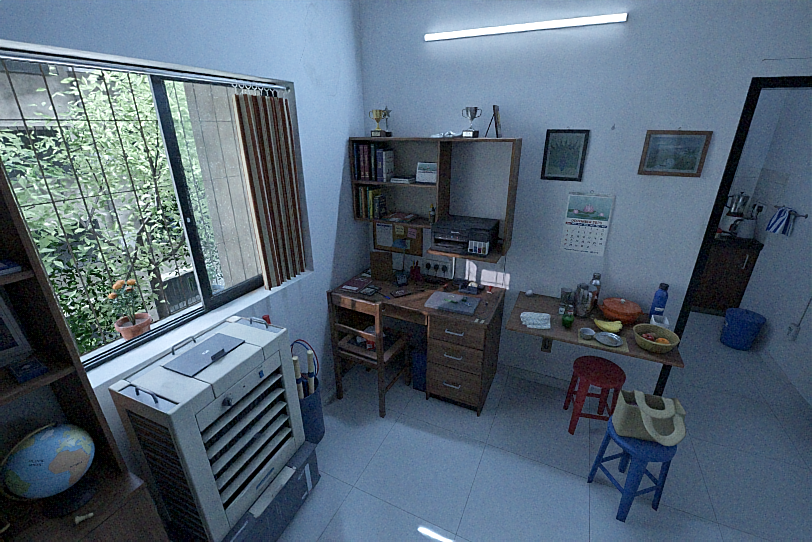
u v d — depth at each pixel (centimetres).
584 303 215.1
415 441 222.6
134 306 172.2
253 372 143.7
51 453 95.7
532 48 202.5
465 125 233.1
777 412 242.2
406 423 236.3
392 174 255.3
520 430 230.4
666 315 219.7
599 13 184.2
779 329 285.5
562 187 220.7
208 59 150.0
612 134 200.1
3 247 92.5
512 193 218.5
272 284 208.1
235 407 142.0
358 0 234.5
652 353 183.7
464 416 242.0
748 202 368.8
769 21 158.7
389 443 221.1
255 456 160.4
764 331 305.9
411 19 224.9
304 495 178.4
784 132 324.6
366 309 214.7
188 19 139.9
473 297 240.4
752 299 334.1
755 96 168.8
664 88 183.3
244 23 162.4
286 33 185.3
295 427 175.8
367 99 256.1
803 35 155.5
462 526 174.1
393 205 275.7
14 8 96.7
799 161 294.9
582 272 232.8
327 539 168.4
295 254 221.5
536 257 242.6
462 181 246.7
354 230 274.6
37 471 93.1
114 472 116.0
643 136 194.2
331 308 228.6
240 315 187.4
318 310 248.8
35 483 92.9
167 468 128.5
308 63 203.0
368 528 173.3
